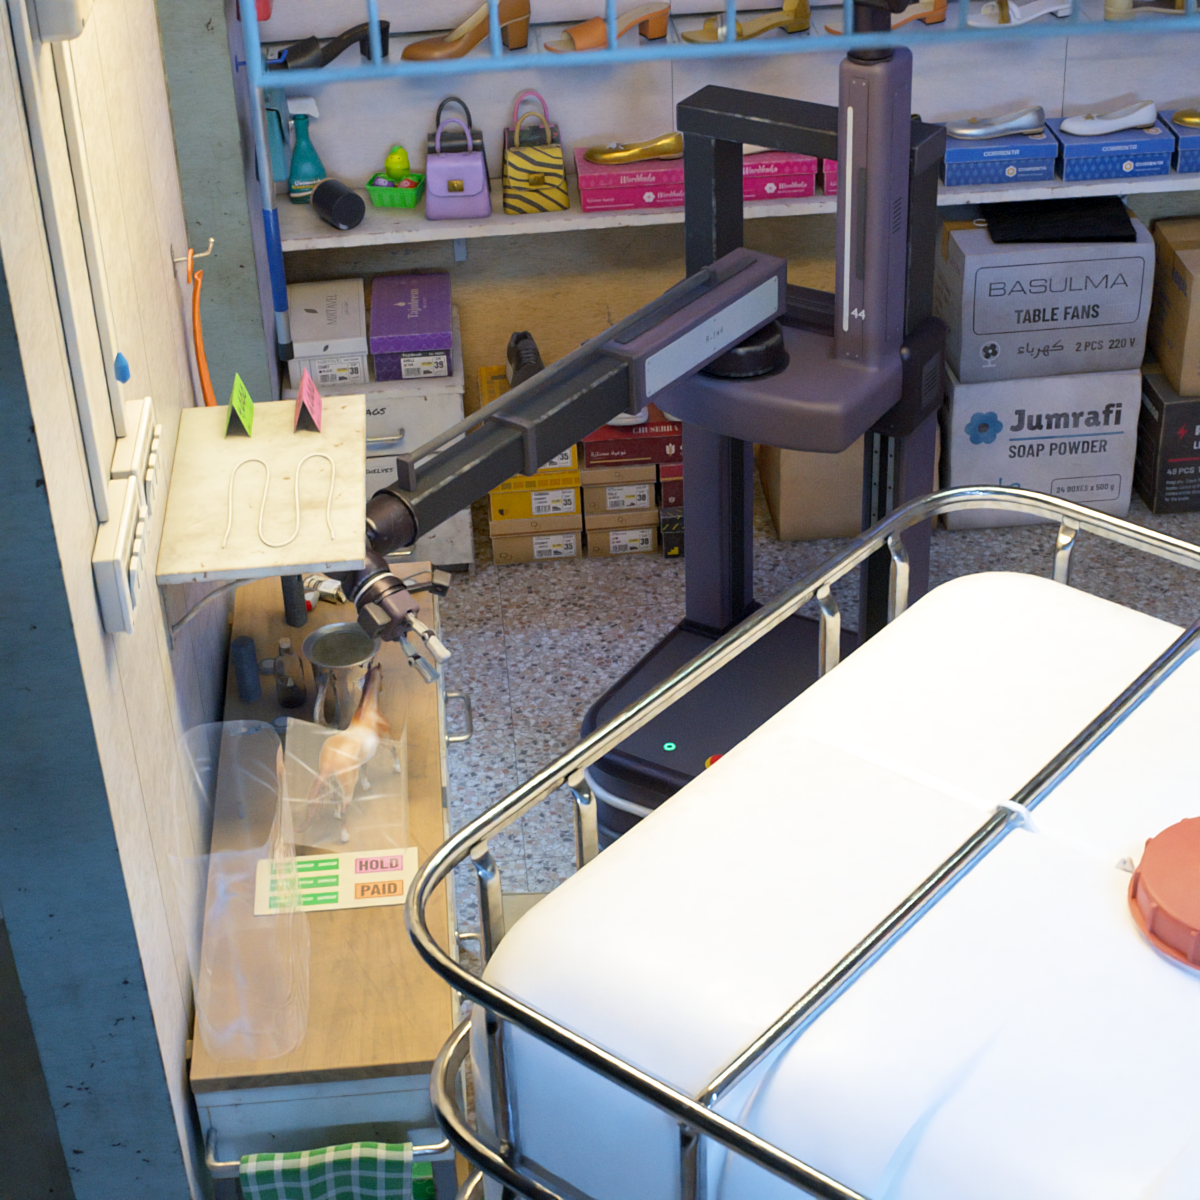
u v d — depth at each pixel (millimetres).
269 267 4026
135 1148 2322
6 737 2025
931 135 3301
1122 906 1974
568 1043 1808
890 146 3181
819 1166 1774
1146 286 4502
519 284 4750
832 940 1952
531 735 4184
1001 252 4432
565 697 4288
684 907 1999
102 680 2117
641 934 1970
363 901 2619
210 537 2587
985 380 4581
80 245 2178
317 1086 2412
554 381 3042
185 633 2741
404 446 4483
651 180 4384
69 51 2189
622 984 1928
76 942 2163
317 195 4395
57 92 2105
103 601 2125
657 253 4739
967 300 4479
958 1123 1776
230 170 3963
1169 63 4582
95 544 2128
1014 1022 1857
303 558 2538
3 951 2685
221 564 2533
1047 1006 1868
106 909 2144
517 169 4371
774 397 3299
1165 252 4673
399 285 4596
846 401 3282
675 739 3699
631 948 1956
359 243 4378
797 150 3379
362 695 2750
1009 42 4529
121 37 2560
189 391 2969
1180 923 1885
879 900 1996
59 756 2041
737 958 1937
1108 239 4458
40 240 1966
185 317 2984
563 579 4659
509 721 4226
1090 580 4574
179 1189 2360
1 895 2123
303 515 2622
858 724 2231
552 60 901
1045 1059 1820
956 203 4444
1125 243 4451
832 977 1893
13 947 2160
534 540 4694
